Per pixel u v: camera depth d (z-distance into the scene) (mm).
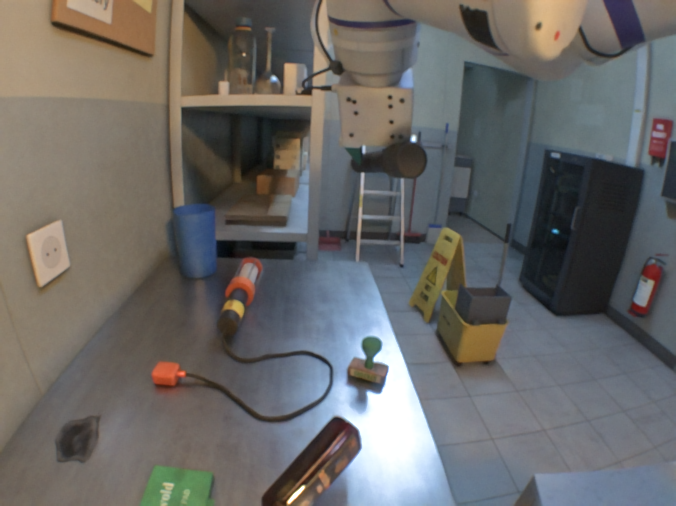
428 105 3491
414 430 449
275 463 389
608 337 2173
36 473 300
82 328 556
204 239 835
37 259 420
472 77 5054
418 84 3406
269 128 3348
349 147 461
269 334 657
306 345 632
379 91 367
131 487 324
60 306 492
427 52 3283
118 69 612
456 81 3404
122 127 670
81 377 480
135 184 761
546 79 331
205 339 624
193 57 1054
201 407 465
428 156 3692
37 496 272
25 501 259
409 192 3829
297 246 1632
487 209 4775
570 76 2826
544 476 435
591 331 2260
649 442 1227
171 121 916
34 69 369
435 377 1826
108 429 397
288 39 1411
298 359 592
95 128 566
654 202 1989
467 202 5446
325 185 3750
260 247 1934
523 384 1751
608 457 1204
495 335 1809
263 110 1285
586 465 1189
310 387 527
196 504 309
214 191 1497
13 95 339
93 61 517
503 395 1675
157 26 749
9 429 336
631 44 228
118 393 464
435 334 2234
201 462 377
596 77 2468
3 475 277
